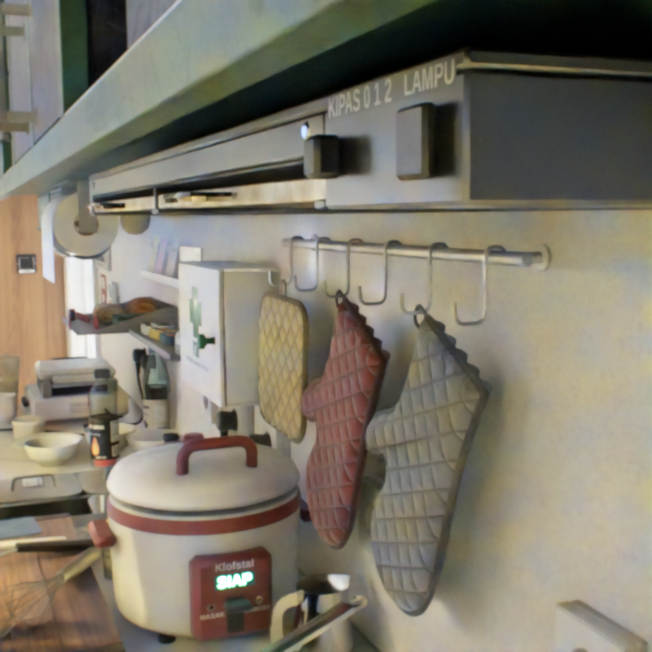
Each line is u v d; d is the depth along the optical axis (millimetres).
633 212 677
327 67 418
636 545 692
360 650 1157
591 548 743
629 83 281
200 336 1413
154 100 418
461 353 824
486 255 783
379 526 956
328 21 237
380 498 952
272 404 1290
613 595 720
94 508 1705
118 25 784
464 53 262
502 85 266
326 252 1250
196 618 1128
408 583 898
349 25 242
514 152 270
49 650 1076
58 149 820
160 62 402
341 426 1042
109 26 782
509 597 862
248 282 1411
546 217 778
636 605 696
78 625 1141
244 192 477
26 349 4309
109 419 1998
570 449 763
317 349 1301
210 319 1445
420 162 275
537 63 269
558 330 770
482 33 342
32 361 4325
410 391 876
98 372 1995
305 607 1103
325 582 1157
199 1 334
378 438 949
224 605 1125
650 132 286
